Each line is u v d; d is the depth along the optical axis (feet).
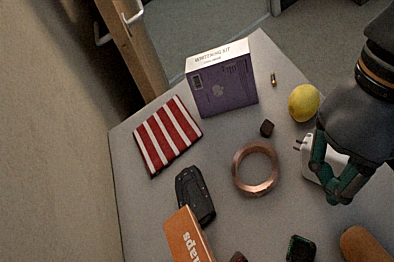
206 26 8.592
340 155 1.439
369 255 1.263
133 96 5.134
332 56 6.199
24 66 1.608
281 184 1.764
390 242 1.400
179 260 1.344
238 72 2.000
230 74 2.014
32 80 1.635
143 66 3.084
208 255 1.307
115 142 2.536
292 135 1.921
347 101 0.987
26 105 1.466
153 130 2.401
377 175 1.588
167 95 2.623
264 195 1.766
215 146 2.107
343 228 1.508
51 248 1.212
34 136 1.425
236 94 2.129
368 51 0.910
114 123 3.067
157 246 1.844
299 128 1.930
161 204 2.006
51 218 1.296
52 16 2.436
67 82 2.170
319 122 1.127
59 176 1.510
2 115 1.241
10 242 1.005
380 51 0.877
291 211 1.654
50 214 1.300
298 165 1.790
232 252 1.650
